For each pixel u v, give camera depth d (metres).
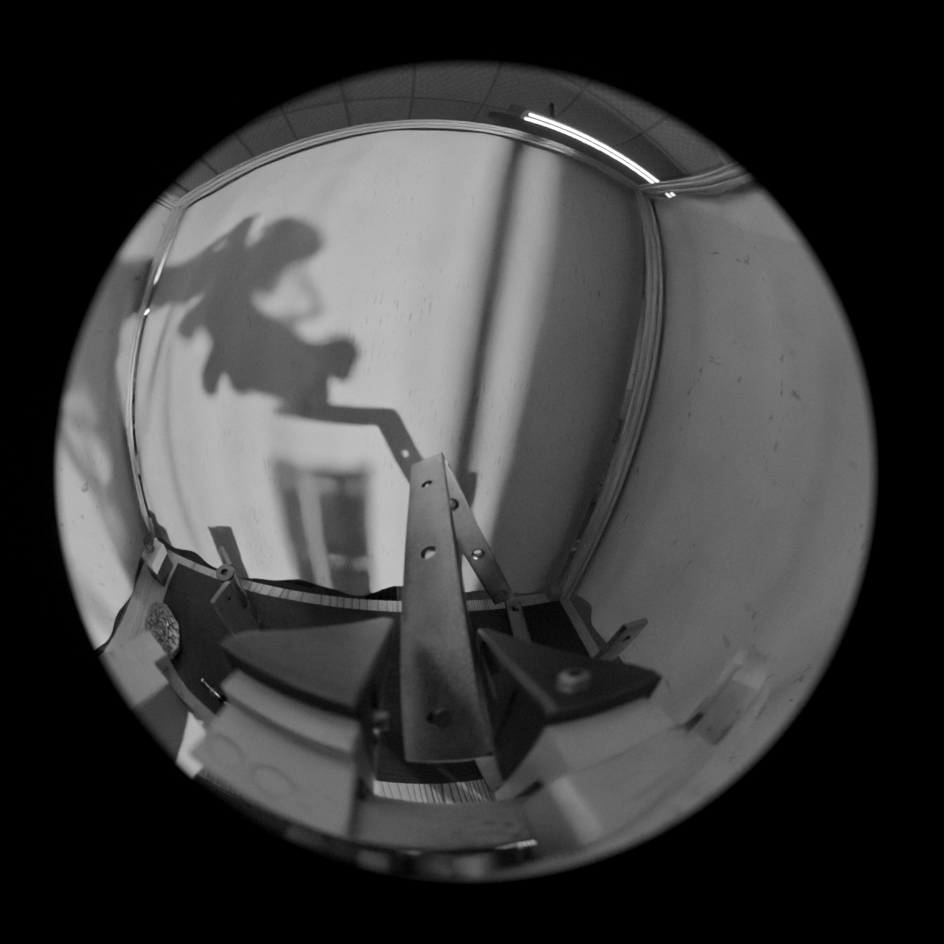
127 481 0.137
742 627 0.111
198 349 0.180
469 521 0.246
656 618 0.265
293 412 0.254
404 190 0.170
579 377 0.296
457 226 0.203
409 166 0.145
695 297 0.196
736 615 0.129
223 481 0.263
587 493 0.395
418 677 0.069
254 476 0.280
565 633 0.358
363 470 0.303
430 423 0.298
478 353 0.276
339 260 0.195
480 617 0.378
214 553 0.294
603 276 0.246
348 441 0.280
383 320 0.244
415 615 0.092
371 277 0.216
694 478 0.238
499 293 0.256
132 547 0.128
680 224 0.138
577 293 0.254
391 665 0.277
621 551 0.368
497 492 0.361
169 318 0.127
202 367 0.194
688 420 0.249
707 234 0.092
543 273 0.251
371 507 0.329
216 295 0.159
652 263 0.215
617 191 0.173
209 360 0.197
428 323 0.254
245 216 0.100
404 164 0.141
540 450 0.334
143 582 0.124
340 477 0.292
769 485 0.125
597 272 0.243
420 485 0.179
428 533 0.133
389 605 0.370
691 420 0.243
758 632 0.080
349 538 0.327
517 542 0.391
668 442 0.293
